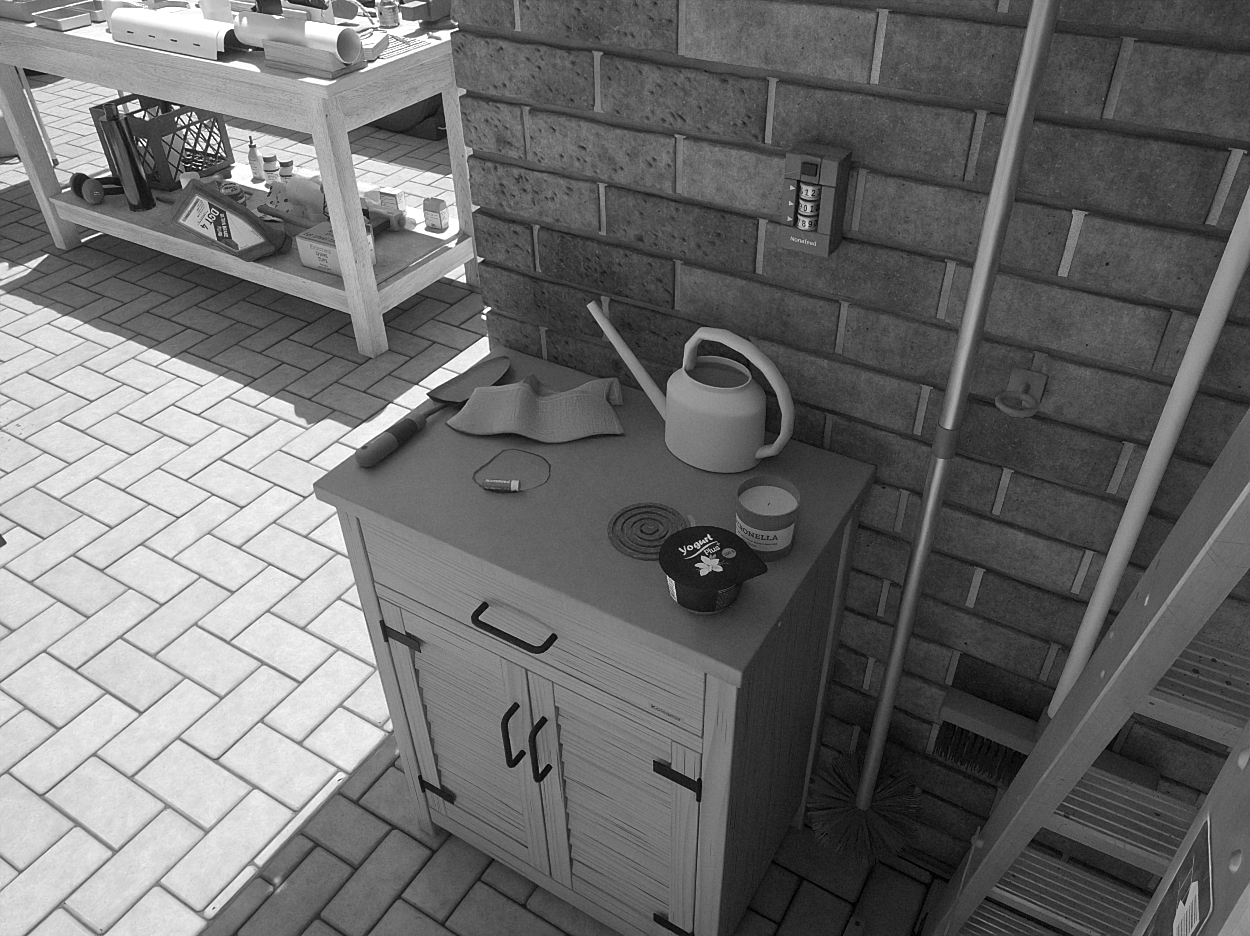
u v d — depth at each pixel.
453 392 1.477
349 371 3.121
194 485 2.676
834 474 1.315
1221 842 0.321
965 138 1.044
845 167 1.112
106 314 3.445
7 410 2.973
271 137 4.864
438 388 1.480
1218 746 1.286
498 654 1.338
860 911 1.697
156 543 2.483
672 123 1.218
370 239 3.172
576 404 1.404
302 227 3.344
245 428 2.878
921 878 1.741
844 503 1.267
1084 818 0.908
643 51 1.198
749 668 1.067
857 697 1.606
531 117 1.326
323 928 1.689
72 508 2.607
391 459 1.357
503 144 1.382
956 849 1.683
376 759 1.960
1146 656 0.632
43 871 1.779
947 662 1.462
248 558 2.434
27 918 1.710
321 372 3.117
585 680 1.257
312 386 3.053
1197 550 0.545
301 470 2.713
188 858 1.795
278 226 3.486
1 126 4.626
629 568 1.177
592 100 1.265
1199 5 0.875
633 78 1.214
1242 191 0.935
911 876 1.750
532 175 1.385
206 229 3.118
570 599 1.142
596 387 1.443
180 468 2.730
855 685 1.595
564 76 1.266
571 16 1.213
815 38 1.071
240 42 2.882
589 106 1.272
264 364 3.160
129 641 2.224
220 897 1.735
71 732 2.024
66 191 3.777
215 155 3.979
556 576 1.168
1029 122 0.884
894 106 1.064
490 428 1.389
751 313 1.311
